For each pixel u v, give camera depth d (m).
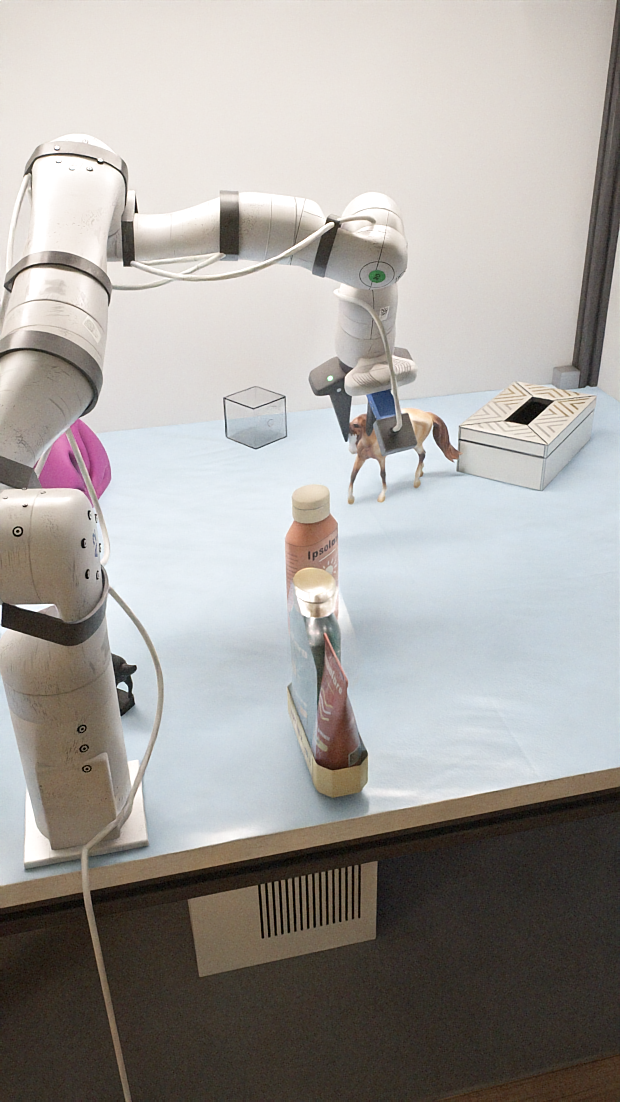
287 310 1.672
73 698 0.776
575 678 1.059
